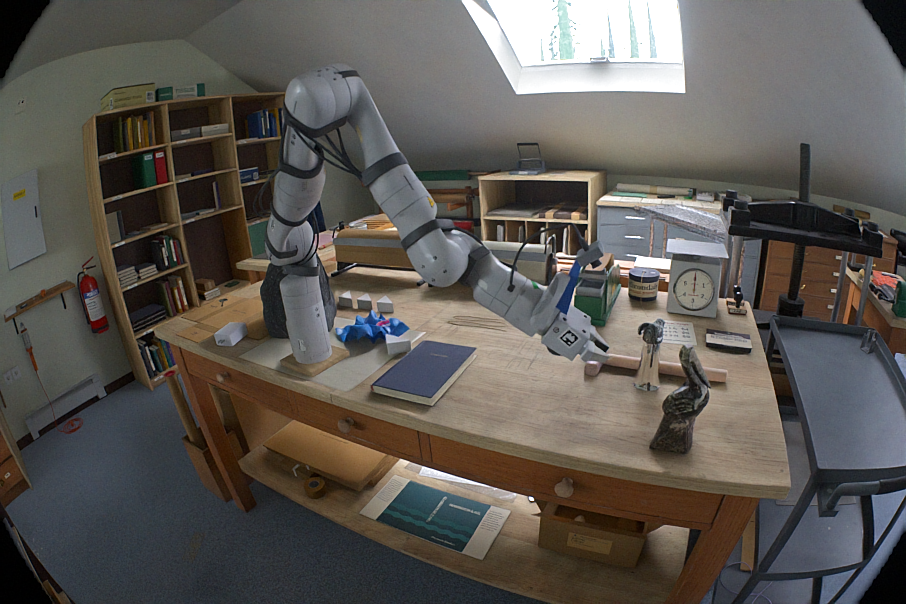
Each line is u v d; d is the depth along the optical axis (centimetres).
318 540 150.2
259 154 358.9
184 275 287.8
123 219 253.2
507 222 360.8
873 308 117.5
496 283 62.7
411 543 125.6
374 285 158.1
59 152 192.3
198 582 122.1
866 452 55.8
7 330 167.8
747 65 194.9
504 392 87.9
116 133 217.9
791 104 207.3
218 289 311.5
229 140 299.7
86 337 234.1
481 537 126.0
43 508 129.3
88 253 230.9
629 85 261.8
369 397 89.2
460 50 261.0
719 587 97.6
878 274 132.2
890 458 49.9
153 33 220.2
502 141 370.5
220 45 272.9
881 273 131.6
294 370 101.5
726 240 160.4
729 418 70.5
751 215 137.9
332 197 453.4
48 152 183.1
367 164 62.6
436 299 140.4
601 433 72.6
